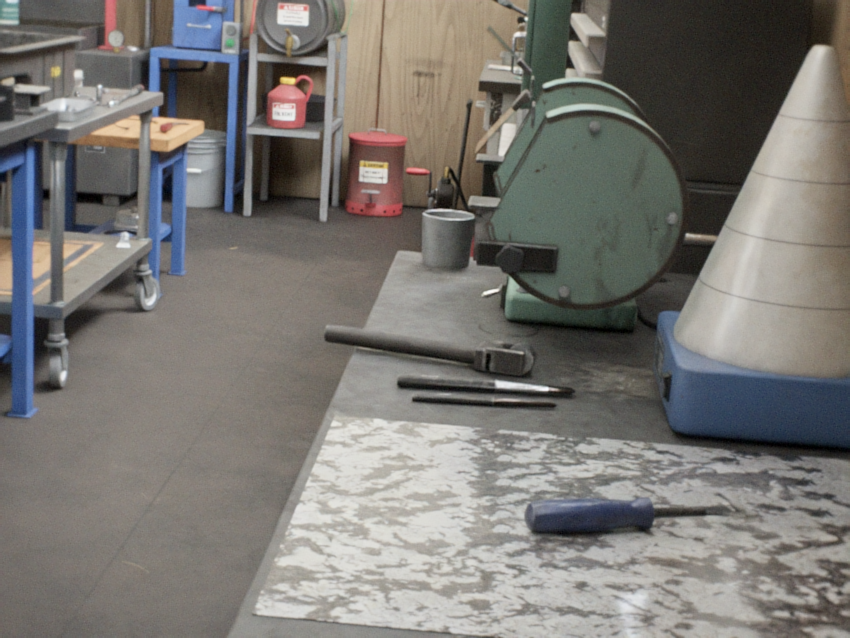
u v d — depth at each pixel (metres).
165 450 3.950
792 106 1.489
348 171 7.618
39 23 7.651
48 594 3.056
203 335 5.104
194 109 7.844
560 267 1.737
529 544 1.181
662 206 1.711
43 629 2.904
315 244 6.765
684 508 1.234
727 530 1.239
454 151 7.796
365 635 1.008
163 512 3.529
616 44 2.340
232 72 7.231
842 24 2.262
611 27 2.334
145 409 4.276
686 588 1.118
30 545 3.290
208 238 6.732
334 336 1.719
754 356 1.465
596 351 1.782
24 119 3.804
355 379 1.599
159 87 7.733
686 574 1.144
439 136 7.783
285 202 7.788
